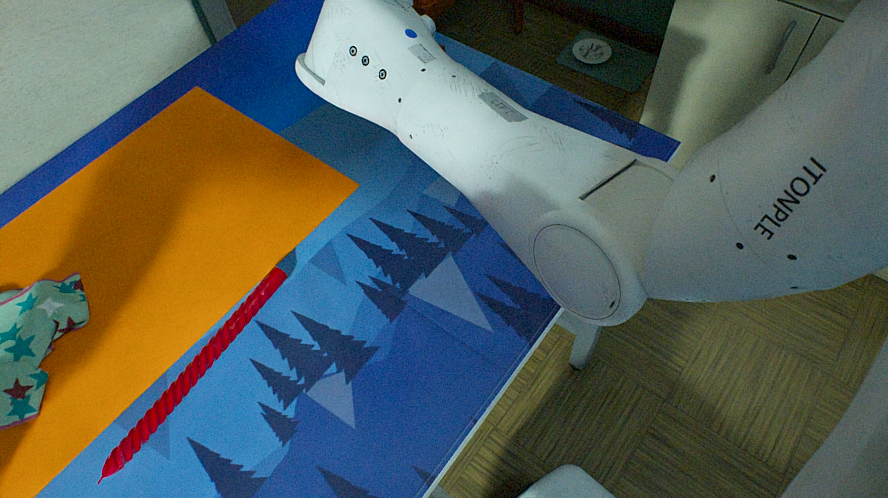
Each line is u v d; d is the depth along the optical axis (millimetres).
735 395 1432
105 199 805
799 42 1233
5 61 824
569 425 1410
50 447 620
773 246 257
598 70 2086
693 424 1399
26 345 663
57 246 765
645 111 1623
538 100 876
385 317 690
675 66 1462
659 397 1438
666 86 1521
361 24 463
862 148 207
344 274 725
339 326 686
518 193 386
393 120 464
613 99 2007
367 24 462
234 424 628
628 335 1531
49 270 745
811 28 1198
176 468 605
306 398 640
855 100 202
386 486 587
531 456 1375
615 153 392
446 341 670
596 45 2136
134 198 804
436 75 441
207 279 727
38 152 924
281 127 869
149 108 904
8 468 610
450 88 433
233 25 1834
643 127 838
